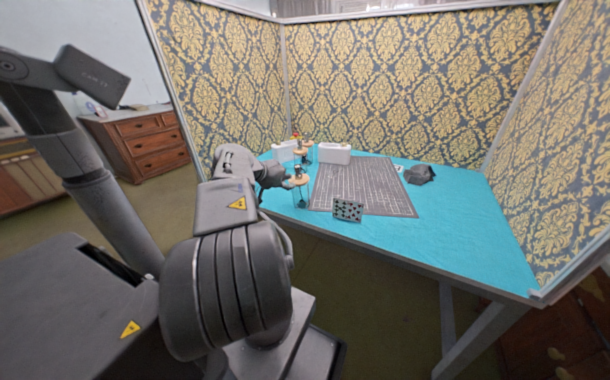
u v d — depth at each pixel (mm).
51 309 172
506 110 948
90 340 153
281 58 1272
